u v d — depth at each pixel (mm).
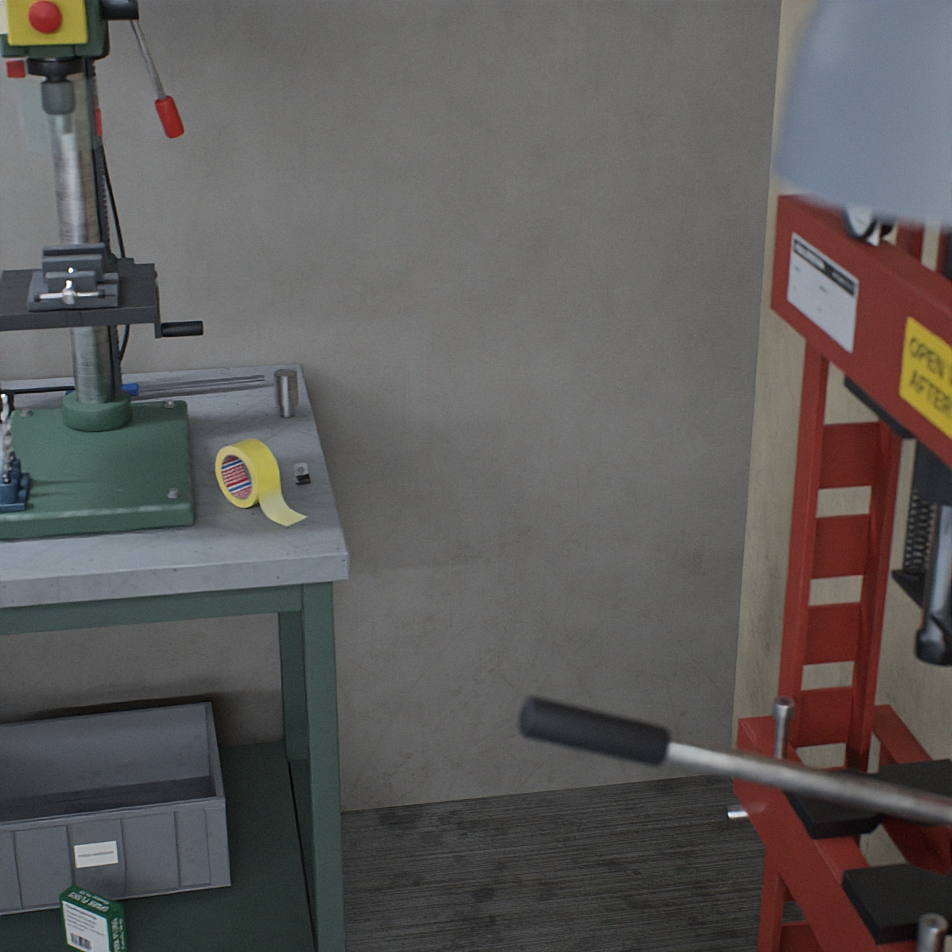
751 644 3115
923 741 2390
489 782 3222
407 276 2809
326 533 2205
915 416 1431
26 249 2682
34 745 2815
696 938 2848
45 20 1953
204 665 3021
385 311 2825
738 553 3123
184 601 2165
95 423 2437
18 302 2130
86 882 2611
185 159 2671
